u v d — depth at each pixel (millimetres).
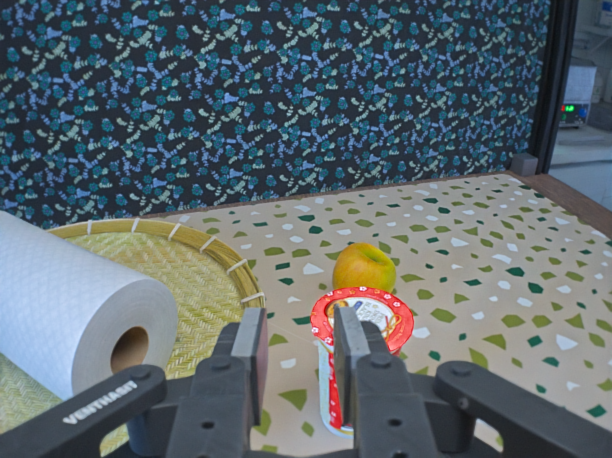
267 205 680
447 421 90
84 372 276
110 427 78
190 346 396
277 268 529
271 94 625
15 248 328
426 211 664
